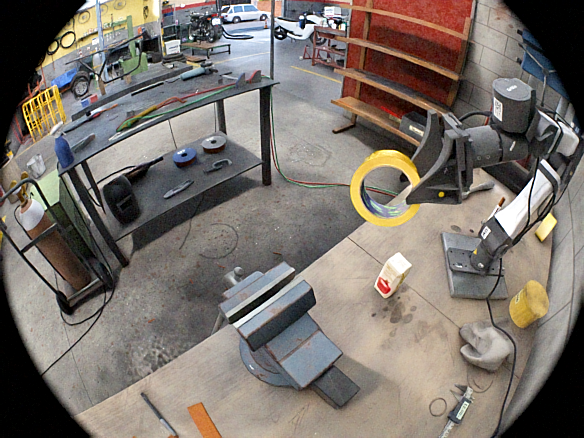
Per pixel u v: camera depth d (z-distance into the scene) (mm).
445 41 1673
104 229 1292
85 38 4870
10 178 1742
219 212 1931
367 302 546
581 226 488
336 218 1935
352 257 628
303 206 2006
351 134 2813
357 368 445
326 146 2604
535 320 470
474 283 550
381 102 2584
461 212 754
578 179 632
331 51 4338
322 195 2098
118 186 1349
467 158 283
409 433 339
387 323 510
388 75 2336
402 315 522
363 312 529
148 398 365
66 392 846
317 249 1739
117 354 1127
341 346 477
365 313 528
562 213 723
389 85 2095
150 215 1568
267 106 1672
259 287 384
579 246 457
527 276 575
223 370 432
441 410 363
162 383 394
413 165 357
